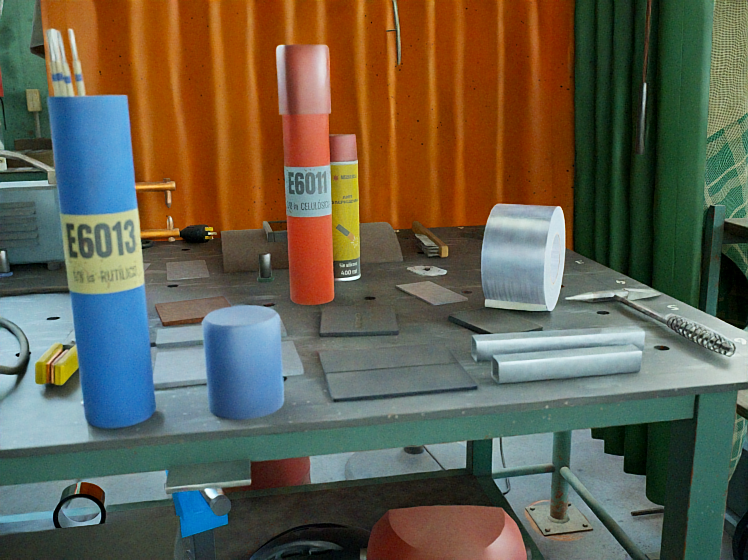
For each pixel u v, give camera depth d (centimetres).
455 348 89.0
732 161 139.7
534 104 180.1
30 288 117.2
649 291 109.0
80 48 159.6
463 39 174.2
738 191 145.3
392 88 173.3
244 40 165.4
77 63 61.4
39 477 71.9
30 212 130.8
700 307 148.2
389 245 137.0
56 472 72.1
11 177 322.6
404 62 171.3
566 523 201.8
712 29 128.0
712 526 87.3
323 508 161.7
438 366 82.1
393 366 82.3
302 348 89.9
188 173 169.0
